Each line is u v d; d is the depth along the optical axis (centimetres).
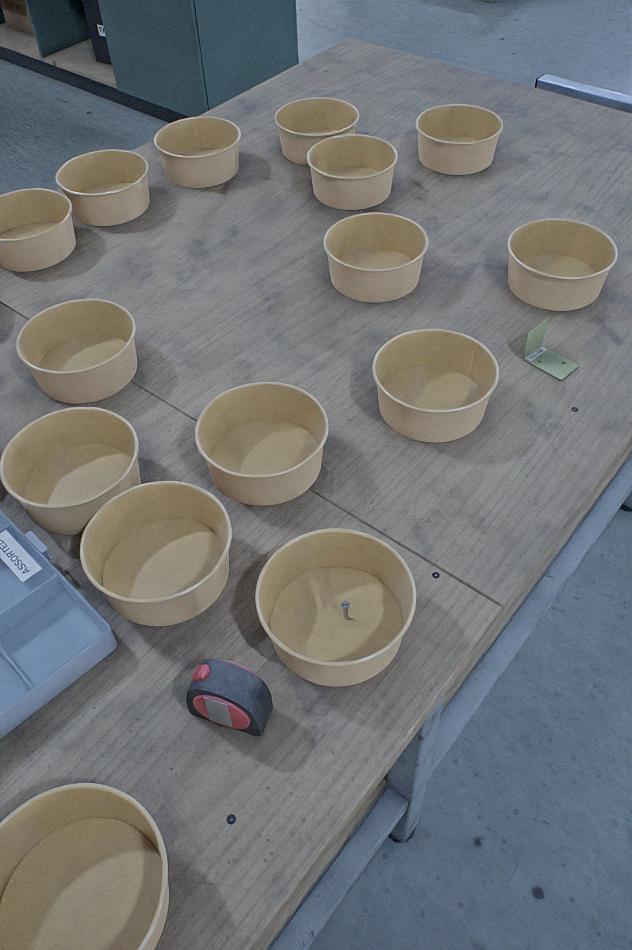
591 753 153.5
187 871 62.2
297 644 74.4
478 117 138.1
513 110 149.4
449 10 421.6
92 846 62.9
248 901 60.6
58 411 89.0
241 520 85.5
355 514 85.6
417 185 131.9
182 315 110.1
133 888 60.8
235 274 116.3
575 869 139.8
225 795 66.0
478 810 147.1
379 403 94.8
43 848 62.9
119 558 81.6
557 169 134.0
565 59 374.2
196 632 76.5
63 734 70.0
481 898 137.2
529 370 100.3
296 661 69.9
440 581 79.5
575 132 142.7
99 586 73.0
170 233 124.3
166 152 129.5
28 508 82.5
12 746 69.4
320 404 88.5
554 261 114.7
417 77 160.7
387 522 84.7
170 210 129.0
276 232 123.6
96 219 125.3
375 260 116.2
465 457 90.7
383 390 89.7
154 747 69.0
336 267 109.1
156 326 108.6
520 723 158.0
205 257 119.5
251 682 66.4
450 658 73.8
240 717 66.2
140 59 321.8
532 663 166.6
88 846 62.9
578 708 159.7
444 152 130.9
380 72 162.9
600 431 92.7
